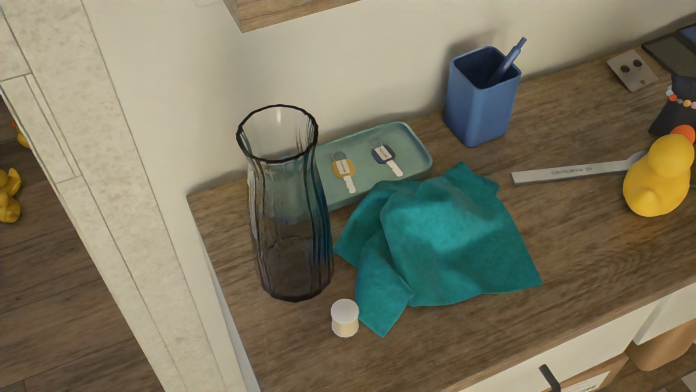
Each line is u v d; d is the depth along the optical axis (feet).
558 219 2.381
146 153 2.302
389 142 2.615
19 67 1.837
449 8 2.414
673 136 2.220
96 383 4.840
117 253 2.563
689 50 2.962
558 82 2.849
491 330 2.104
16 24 1.746
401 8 2.316
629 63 2.867
